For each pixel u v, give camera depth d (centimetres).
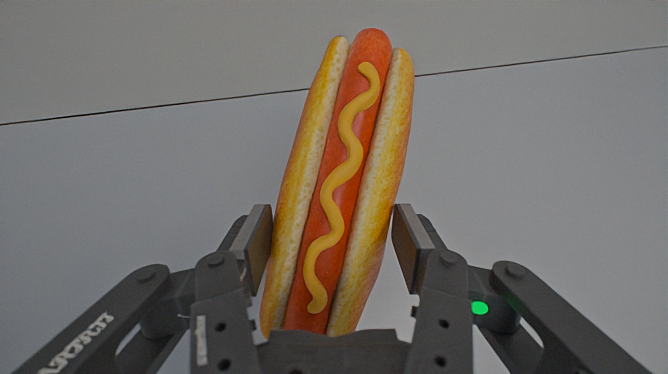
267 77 24.8
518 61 31.0
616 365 5.6
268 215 12.2
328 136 11.8
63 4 16.1
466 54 27.9
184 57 21.1
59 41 17.9
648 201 26.4
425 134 26.7
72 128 23.6
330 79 11.6
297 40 21.9
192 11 18.0
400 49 11.9
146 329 8.0
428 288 7.0
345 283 11.5
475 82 29.8
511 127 28.0
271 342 6.3
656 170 27.8
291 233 11.5
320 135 11.7
